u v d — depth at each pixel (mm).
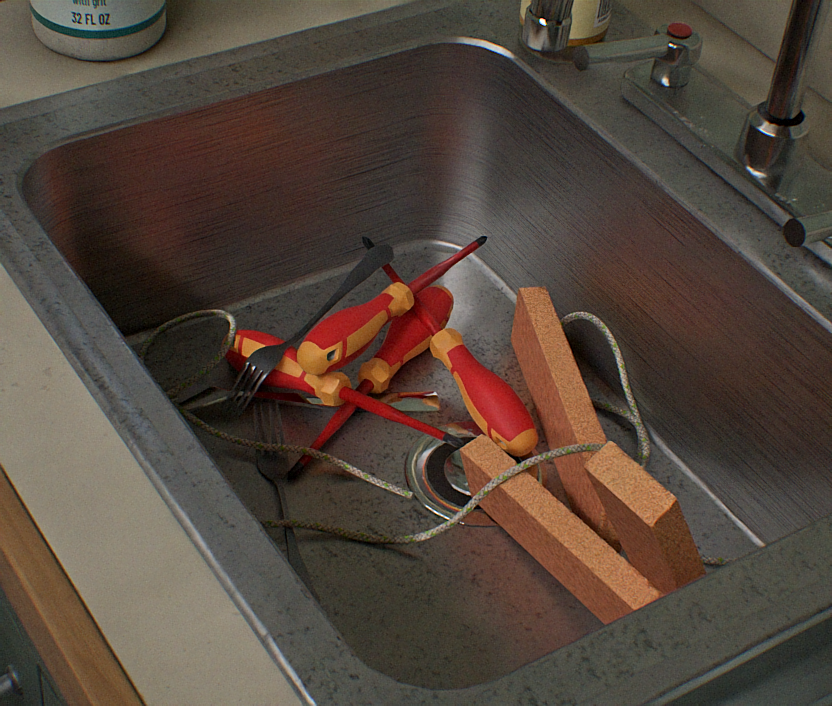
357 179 1179
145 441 830
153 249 1110
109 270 1098
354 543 1020
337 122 1138
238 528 794
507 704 730
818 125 1105
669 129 1069
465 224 1232
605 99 1103
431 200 1226
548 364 1083
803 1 952
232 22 1143
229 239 1143
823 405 966
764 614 779
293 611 759
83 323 895
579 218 1120
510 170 1174
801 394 980
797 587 795
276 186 1139
